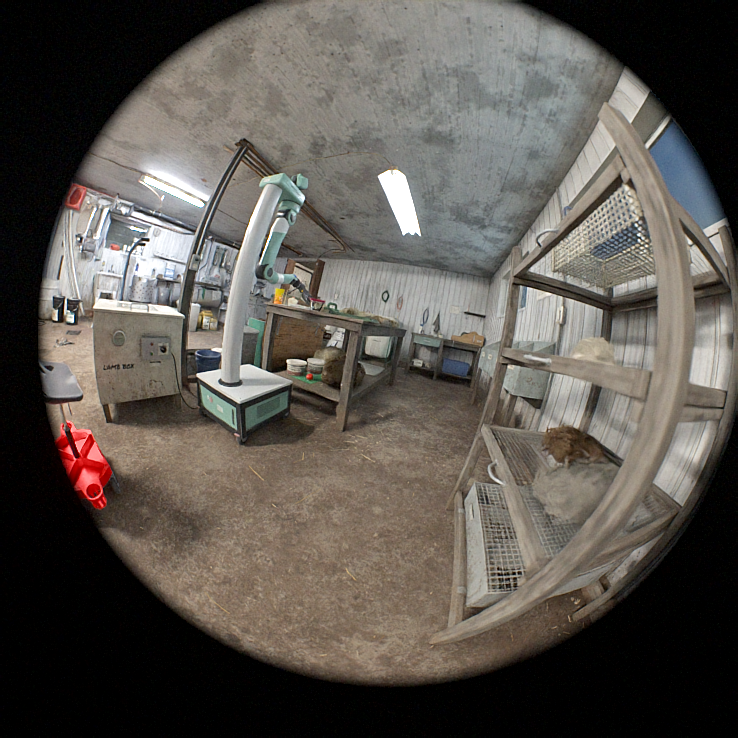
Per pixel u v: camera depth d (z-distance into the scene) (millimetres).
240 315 912
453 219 2134
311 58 359
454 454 1244
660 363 77
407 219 2224
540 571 92
